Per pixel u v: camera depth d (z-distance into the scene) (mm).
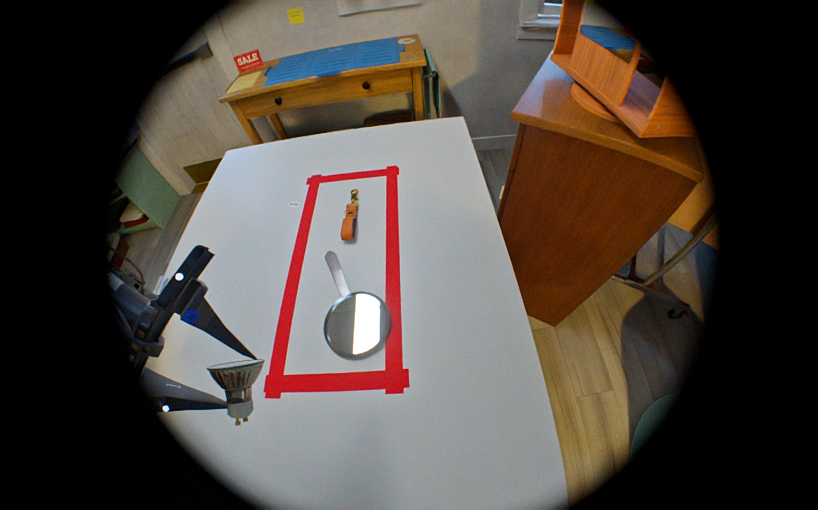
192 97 1490
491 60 1438
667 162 447
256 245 618
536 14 1215
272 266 580
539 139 583
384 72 1115
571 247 779
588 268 804
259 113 1205
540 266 925
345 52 1207
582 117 526
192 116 1586
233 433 393
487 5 1197
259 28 1185
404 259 559
